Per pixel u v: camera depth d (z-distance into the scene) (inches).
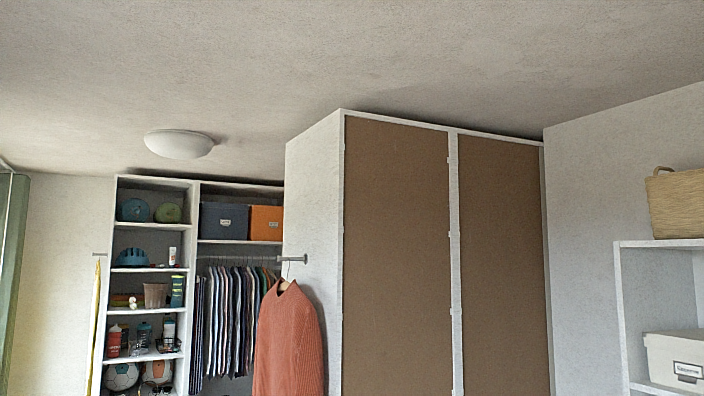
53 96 68.17
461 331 69.63
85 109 73.91
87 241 132.78
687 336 49.16
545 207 81.30
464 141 74.82
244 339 131.22
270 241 132.83
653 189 51.88
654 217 51.72
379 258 65.34
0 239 115.84
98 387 110.17
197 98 68.13
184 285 128.68
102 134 88.73
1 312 114.73
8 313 115.65
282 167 118.57
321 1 42.23
